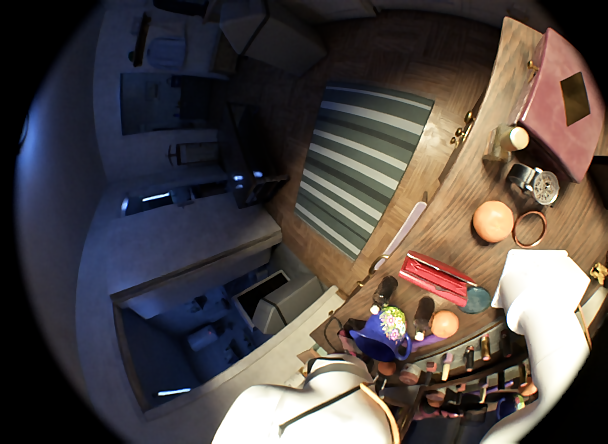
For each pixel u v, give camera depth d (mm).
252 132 1640
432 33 460
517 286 110
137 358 686
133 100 1788
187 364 1820
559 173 61
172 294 1158
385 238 1077
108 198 1195
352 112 987
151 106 2244
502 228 130
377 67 767
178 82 2294
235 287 2926
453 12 293
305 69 1081
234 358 2387
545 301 58
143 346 946
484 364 162
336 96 1024
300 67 1042
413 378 266
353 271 1354
